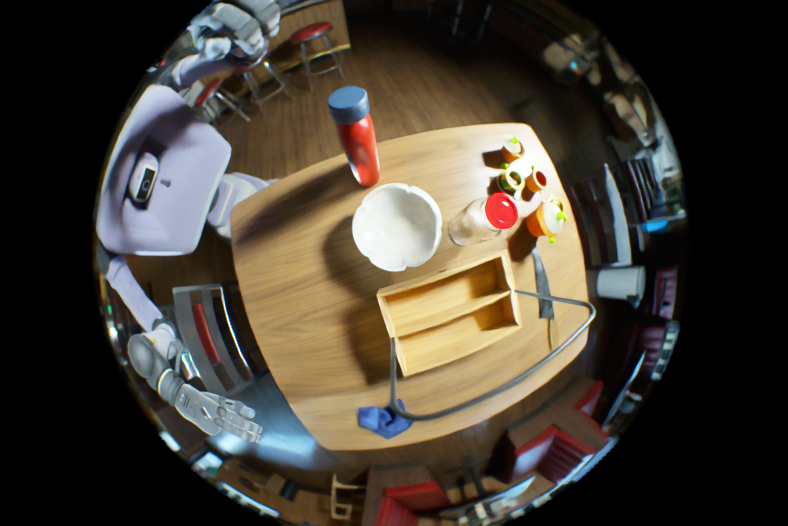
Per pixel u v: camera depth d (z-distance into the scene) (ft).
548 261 1.129
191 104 2.469
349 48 4.080
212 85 2.005
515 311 0.921
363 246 0.992
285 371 1.058
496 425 3.060
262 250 1.153
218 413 0.289
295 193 1.193
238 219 1.181
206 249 3.648
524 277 1.120
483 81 4.164
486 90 4.107
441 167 1.203
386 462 2.941
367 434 0.992
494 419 3.100
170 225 0.822
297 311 1.110
